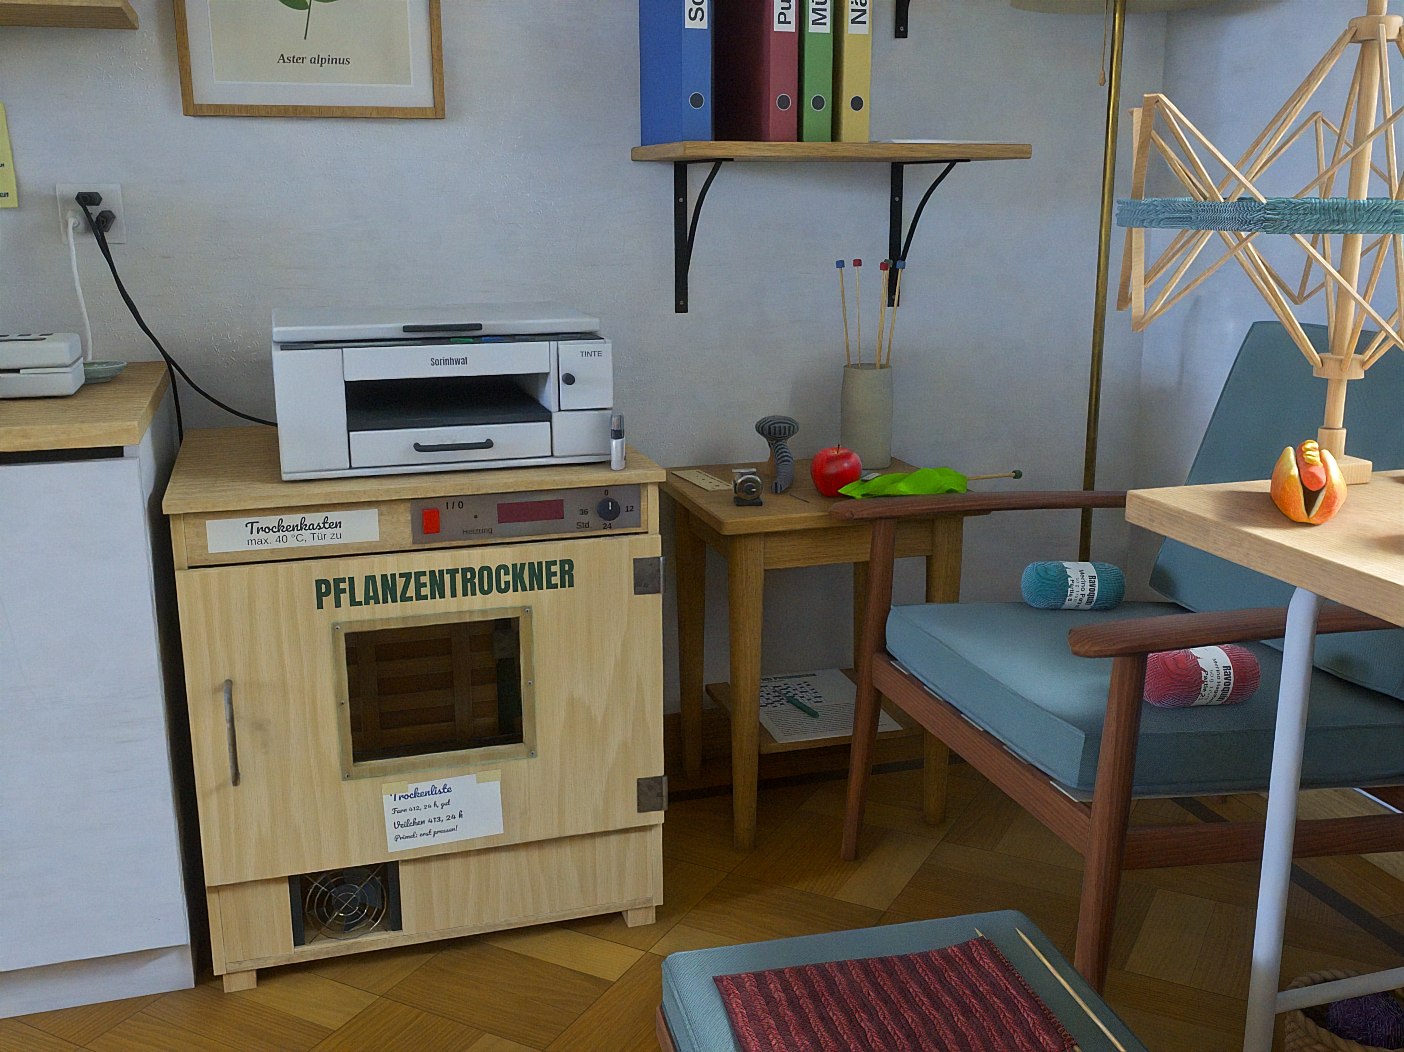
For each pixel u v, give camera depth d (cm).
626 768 186.2
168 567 185.7
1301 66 217.1
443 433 173.8
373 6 206.3
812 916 197.3
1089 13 239.8
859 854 215.7
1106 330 258.9
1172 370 254.1
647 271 230.1
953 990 115.7
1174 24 246.3
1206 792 160.5
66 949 168.9
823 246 238.4
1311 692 170.6
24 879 165.5
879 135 236.9
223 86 202.7
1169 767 155.4
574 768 183.9
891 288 243.4
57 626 160.1
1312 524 114.8
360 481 171.6
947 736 183.1
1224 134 235.6
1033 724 160.3
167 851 169.9
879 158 208.9
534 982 181.0
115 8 175.1
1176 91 247.1
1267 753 159.0
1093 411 238.0
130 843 168.3
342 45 206.2
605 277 228.2
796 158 207.7
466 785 179.8
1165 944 189.8
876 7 231.7
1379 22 120.6
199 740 168.1
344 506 168.8
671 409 236.8
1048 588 196.8
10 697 160.3
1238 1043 167.8
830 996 114.9
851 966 119.3
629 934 192.7
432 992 178.8
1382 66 118.6
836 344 243.2
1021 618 193.9
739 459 242.6
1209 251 241.6
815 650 255.7
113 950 170.7
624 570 179.7
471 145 217.1
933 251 244.8
